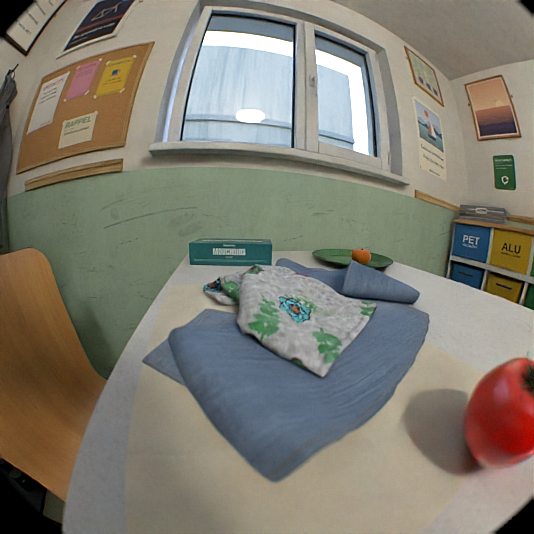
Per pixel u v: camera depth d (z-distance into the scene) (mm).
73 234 511
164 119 609
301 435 66
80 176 468
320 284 317
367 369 147
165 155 580
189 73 560
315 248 824
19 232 379
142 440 67
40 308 205
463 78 774
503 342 130
